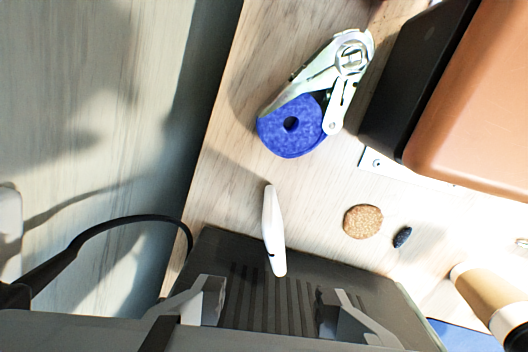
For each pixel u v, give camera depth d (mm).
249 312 206
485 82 128
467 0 143
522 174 146
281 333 198
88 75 156
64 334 68
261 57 237
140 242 383
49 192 160
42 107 133
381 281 314
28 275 125
